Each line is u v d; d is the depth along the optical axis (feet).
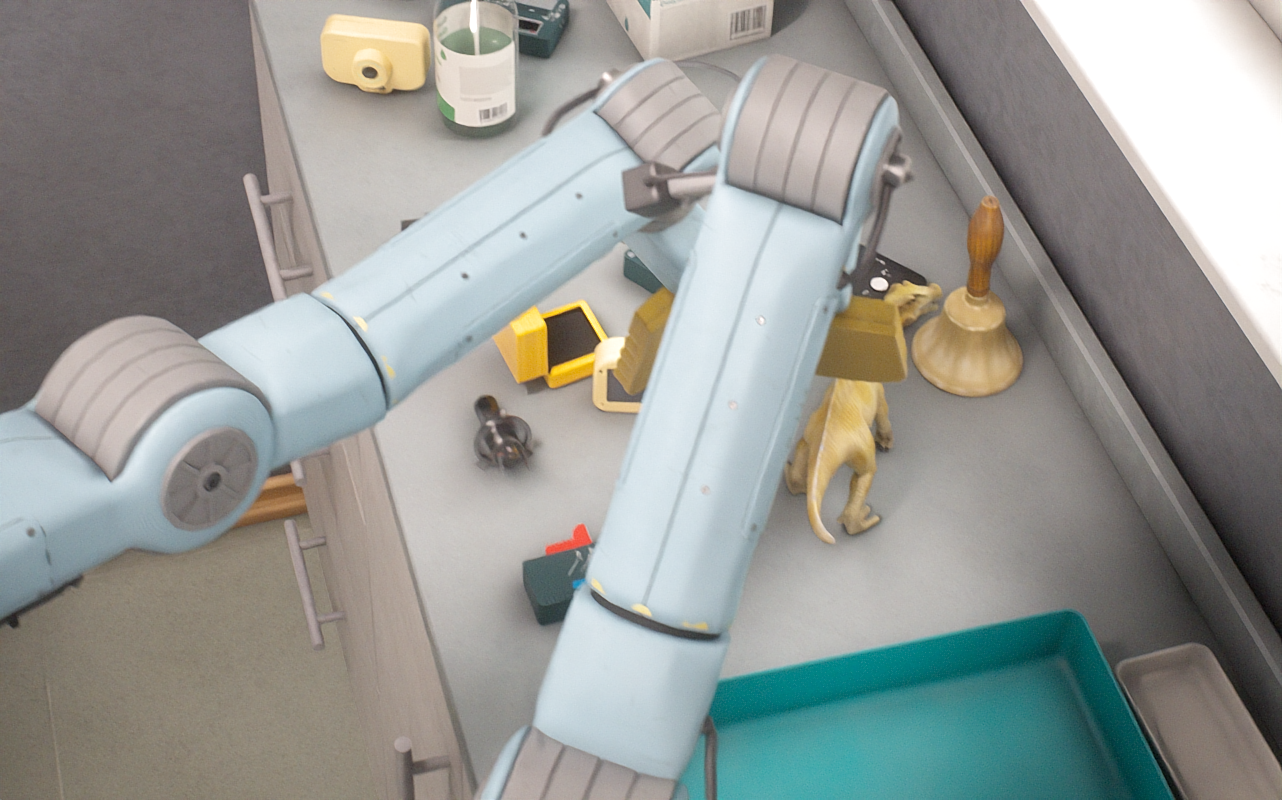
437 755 5.606
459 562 5.253
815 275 3.728
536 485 5.421
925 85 6.263
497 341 5.651
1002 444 5.532
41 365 8.099
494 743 4.901
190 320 8.160
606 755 3.727
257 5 6.737
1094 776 4.848
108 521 3.770
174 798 7.987
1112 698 4.852
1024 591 5.212
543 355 5.546
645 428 3.798
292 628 8.519
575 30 6.670
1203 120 5.229
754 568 5.250
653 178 4.023
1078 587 5.222
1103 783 4.835
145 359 3.882
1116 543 5.315
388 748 6.921
